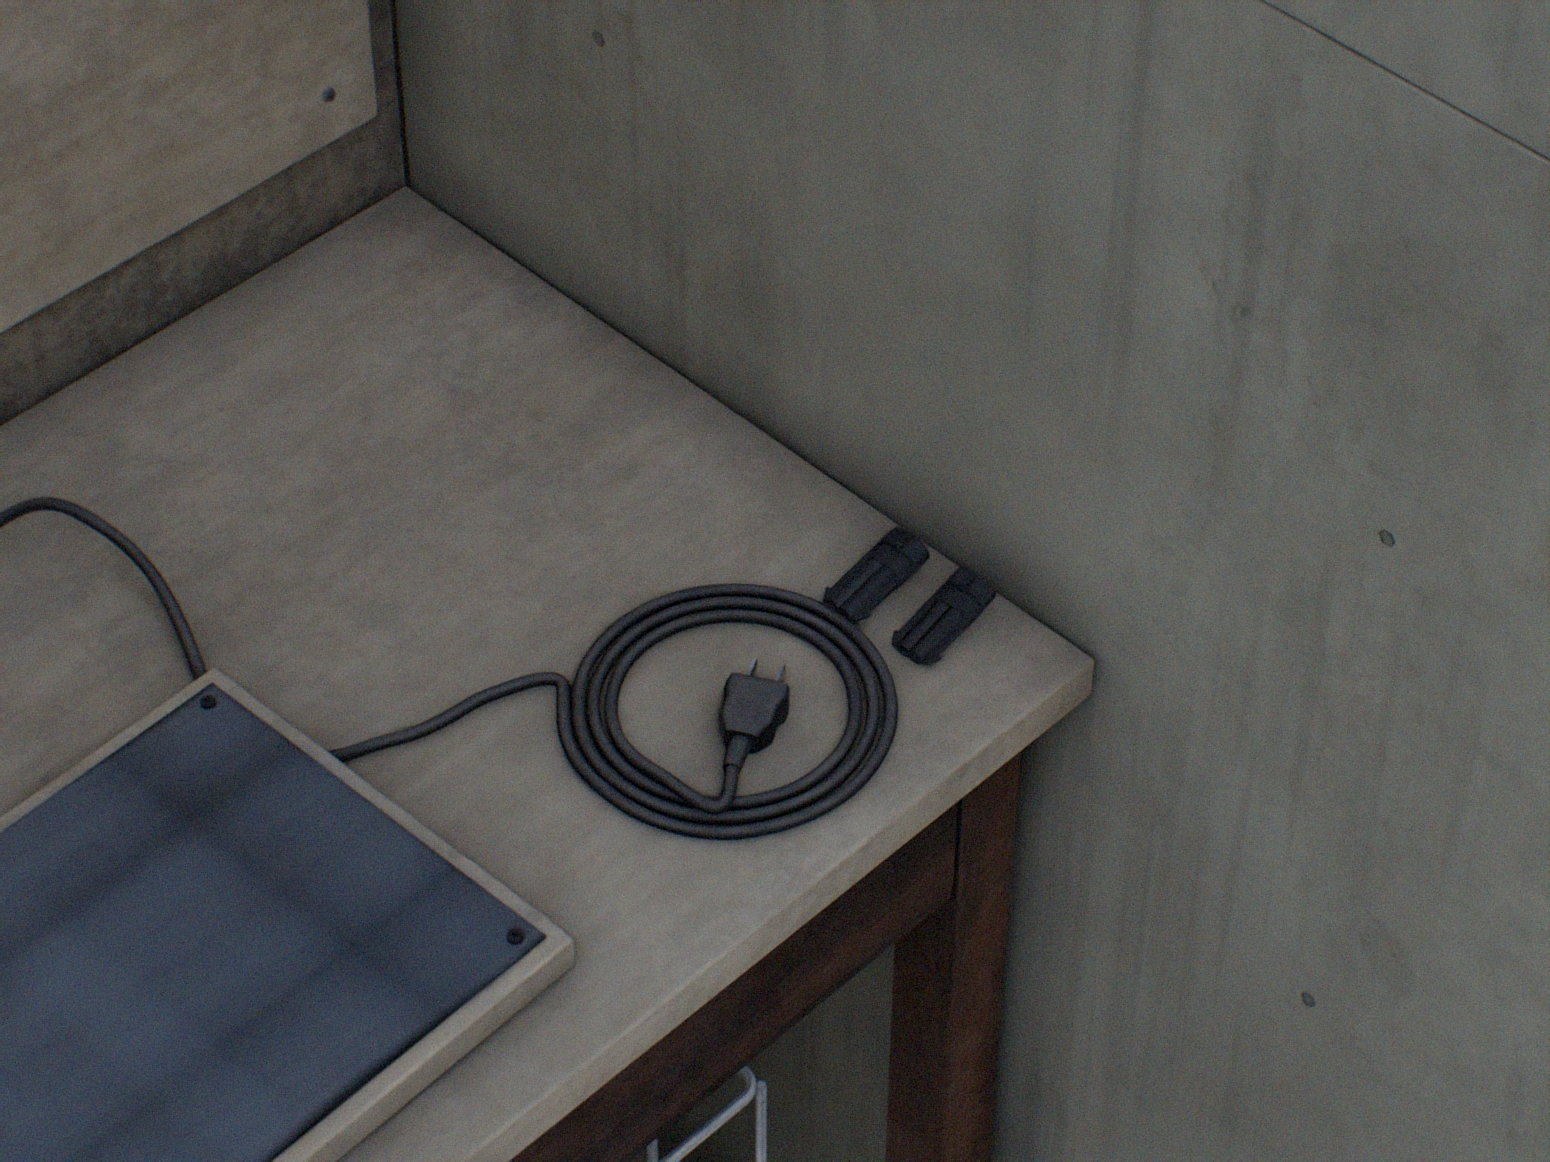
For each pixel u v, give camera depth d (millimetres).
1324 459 1433
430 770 1550
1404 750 1491
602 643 1599
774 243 1631
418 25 1755
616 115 1670
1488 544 1389
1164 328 1463
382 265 1787
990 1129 1871
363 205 1823
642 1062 1543
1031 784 1707
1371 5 1287
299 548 1644
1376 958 1580
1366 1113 1646
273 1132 1382
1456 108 1284
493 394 1722
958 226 1527
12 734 1558
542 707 1578
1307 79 1329
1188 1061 1733
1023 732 1591
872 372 1628
